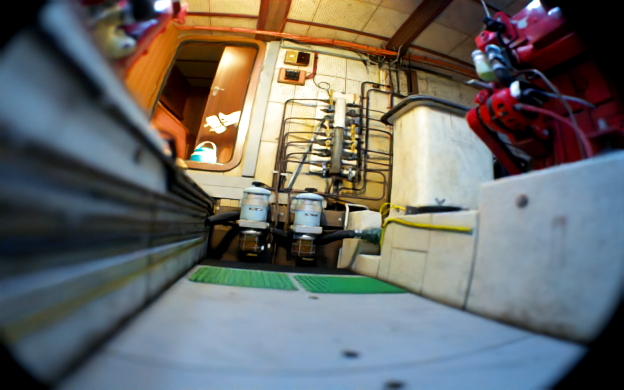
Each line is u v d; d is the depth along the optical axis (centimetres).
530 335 36.5
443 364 30.7
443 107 132.0
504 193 56.1
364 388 25.5
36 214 16.6
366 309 64.4
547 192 43.8
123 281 36.3
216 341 37.6
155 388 20.7
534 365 24.3
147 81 141.5
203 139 252.2
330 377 28.6
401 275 94.7
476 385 22.8
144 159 42.7
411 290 86.3
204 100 397.8
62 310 19.5
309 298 73.8
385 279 105.1
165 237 57.3
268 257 158.0
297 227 141.4
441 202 98.0
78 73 18.2
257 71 170.1
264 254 157.9
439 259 76.3
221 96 262.0
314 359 34.3
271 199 157.7
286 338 42.3
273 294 75.3
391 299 76.0
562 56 50.8
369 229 134.3
